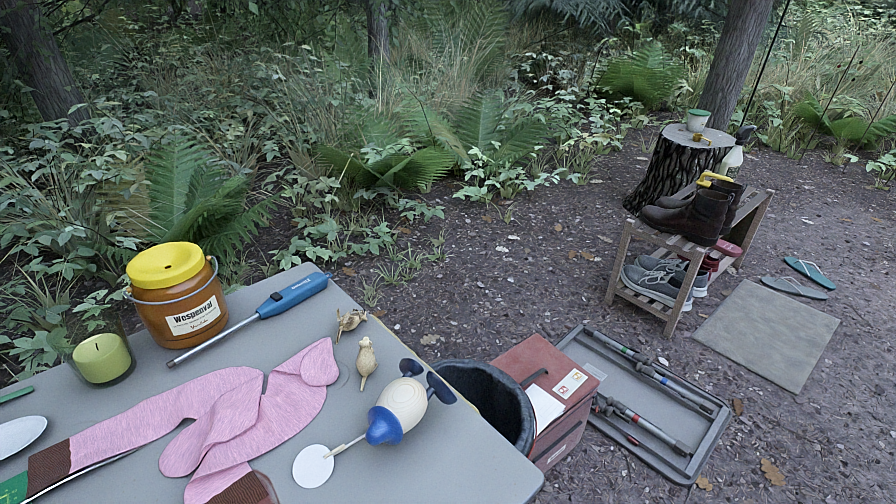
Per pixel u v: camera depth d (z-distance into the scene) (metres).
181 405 0.555
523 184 2.781
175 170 2.241
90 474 0.491
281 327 0.681
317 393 0.578
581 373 1.284
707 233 1.604
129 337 0.661
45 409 0.558
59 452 0.509
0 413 0.553
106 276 1.983
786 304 1.982
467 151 3.074
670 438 1.383
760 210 2.029
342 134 2.808
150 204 2.203
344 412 0.559
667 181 2.425
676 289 1.765
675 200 1.803
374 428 0.481
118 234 2.158
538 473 0.496
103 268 2.069
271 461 0.505
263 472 0.495
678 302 1.717
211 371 0.610
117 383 0.592
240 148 2.761
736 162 1.961
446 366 1.021
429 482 0.487
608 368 1.666
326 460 0.501
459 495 0.476
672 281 1.833
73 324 1.842
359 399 0.575
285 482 0.486
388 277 2.101
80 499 0.469
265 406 0.548
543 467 1.260
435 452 0.516
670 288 1.781
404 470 0.498
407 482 0.487
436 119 3.131
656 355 1.731
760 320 1.896
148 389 0.584
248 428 0.536
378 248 2.190
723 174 1.993
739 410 1.531
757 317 1.911
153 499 0.470
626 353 1.681
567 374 1.282
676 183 2.393
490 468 0.501
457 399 0.576
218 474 0.489
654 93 3.770
